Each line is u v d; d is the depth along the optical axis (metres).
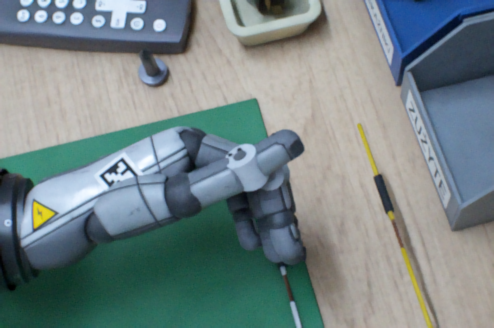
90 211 0.447
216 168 0.435
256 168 0.433
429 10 0.641
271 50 0.637
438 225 0.571
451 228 0.567
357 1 0.652
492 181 0.579
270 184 0.454
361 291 0.554
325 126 0.607
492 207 0.547
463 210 0.539
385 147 0.598
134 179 0.444
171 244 0.571
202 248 0.569
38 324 0.552
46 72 0.638
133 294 0.557
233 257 0.565
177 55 0.639
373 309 0.549
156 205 0.437
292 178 0.591
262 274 0.559
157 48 0.630
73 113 0.622
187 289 0.557
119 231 0.445
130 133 0.609
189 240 0.572
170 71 0.633
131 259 0.568
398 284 0.555
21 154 0.606
